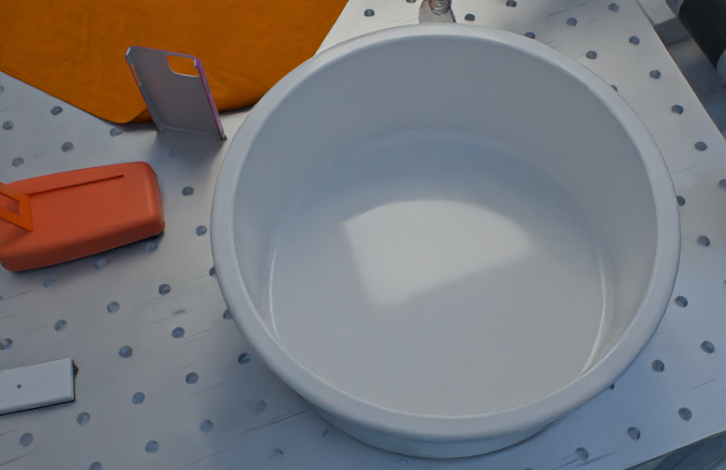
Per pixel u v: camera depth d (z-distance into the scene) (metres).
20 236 0.950
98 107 1.064
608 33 1.097
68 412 0.914
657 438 0.892
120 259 0.984
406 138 1.034
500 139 1.020
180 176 1.026
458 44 0.904
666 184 0.821
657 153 0.835
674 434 0.893
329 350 0.931
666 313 0.946
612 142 0.878
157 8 1.123
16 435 0.906
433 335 0.935
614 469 0.880
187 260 0.982
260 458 0.891
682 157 1.023
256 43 1.099
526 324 0.938
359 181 1.013
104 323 0.953
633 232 0.879
